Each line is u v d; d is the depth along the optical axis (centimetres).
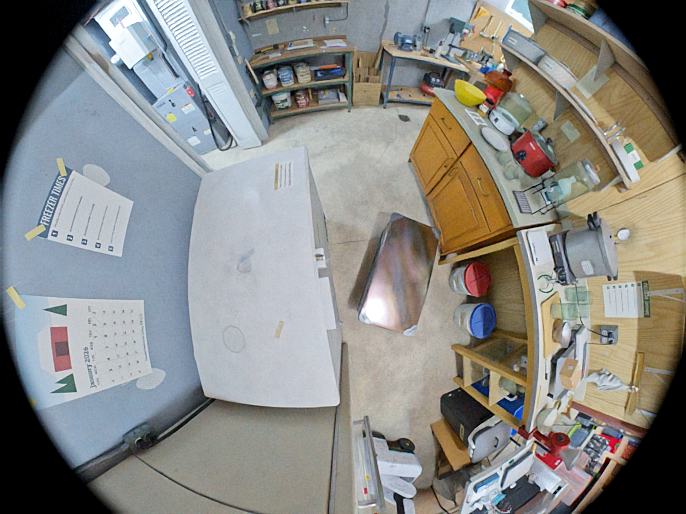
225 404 43.4
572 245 38.2
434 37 101.8
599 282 31.1
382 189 156.9
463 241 100.9
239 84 96.9
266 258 53.3
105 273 20.4
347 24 94.4
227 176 61.9
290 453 25.3
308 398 42.4
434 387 112.9
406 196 155.5
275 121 185.0
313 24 90.3
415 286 101.5
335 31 102.3
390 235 109.2
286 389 43.0
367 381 116.3
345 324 128.2
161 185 44.1
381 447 81.8
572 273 40.8
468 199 89.4
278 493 12.7
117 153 21.4
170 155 46.6
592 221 27.8
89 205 14.9
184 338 47.5
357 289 134.9
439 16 72.4
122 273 26.6
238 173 62.0
